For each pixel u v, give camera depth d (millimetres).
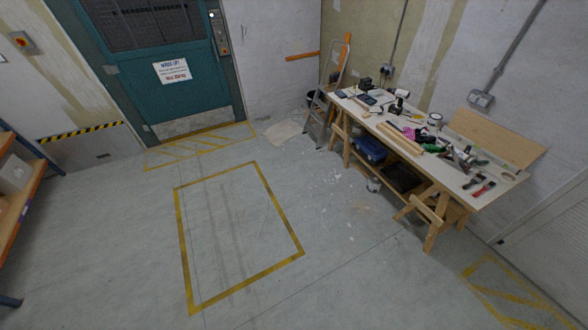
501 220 1778
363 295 1689
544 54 1249
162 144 3050
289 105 3590
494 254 1894
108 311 1643
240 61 2799
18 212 1931
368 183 2355
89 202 2363
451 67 1713
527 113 1404
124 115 2620
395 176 2201
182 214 2235
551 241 1531
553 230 1502
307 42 3059
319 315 1602
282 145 2989
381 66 2268
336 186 2462
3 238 1756
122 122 2637
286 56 3044
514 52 1358
